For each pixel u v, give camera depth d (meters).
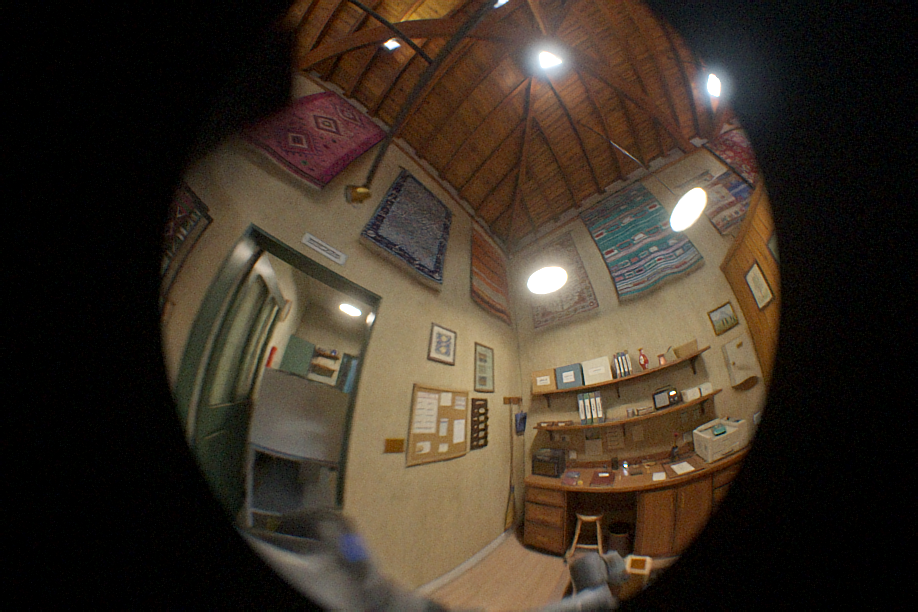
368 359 0.954
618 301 1.700
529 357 2.355
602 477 0.917
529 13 0.930
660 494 0.458
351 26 0.740
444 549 0.704
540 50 0.945
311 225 0.866
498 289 2.488
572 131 1.960
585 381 1.516
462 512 0.957
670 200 1.368
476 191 2.769
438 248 1.762
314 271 0.897
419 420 1.050
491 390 1.723
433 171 2.307
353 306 2.233
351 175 1.205
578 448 1.414
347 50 0.824
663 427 0.878
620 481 0.778
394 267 1.325
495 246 3.017
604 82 1.046
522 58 1.427
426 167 2.194
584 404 1.477
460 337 1.661
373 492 0.649
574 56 0.899
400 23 0.731
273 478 0.738
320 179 0.917
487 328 2.070
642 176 1.764
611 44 0.855
